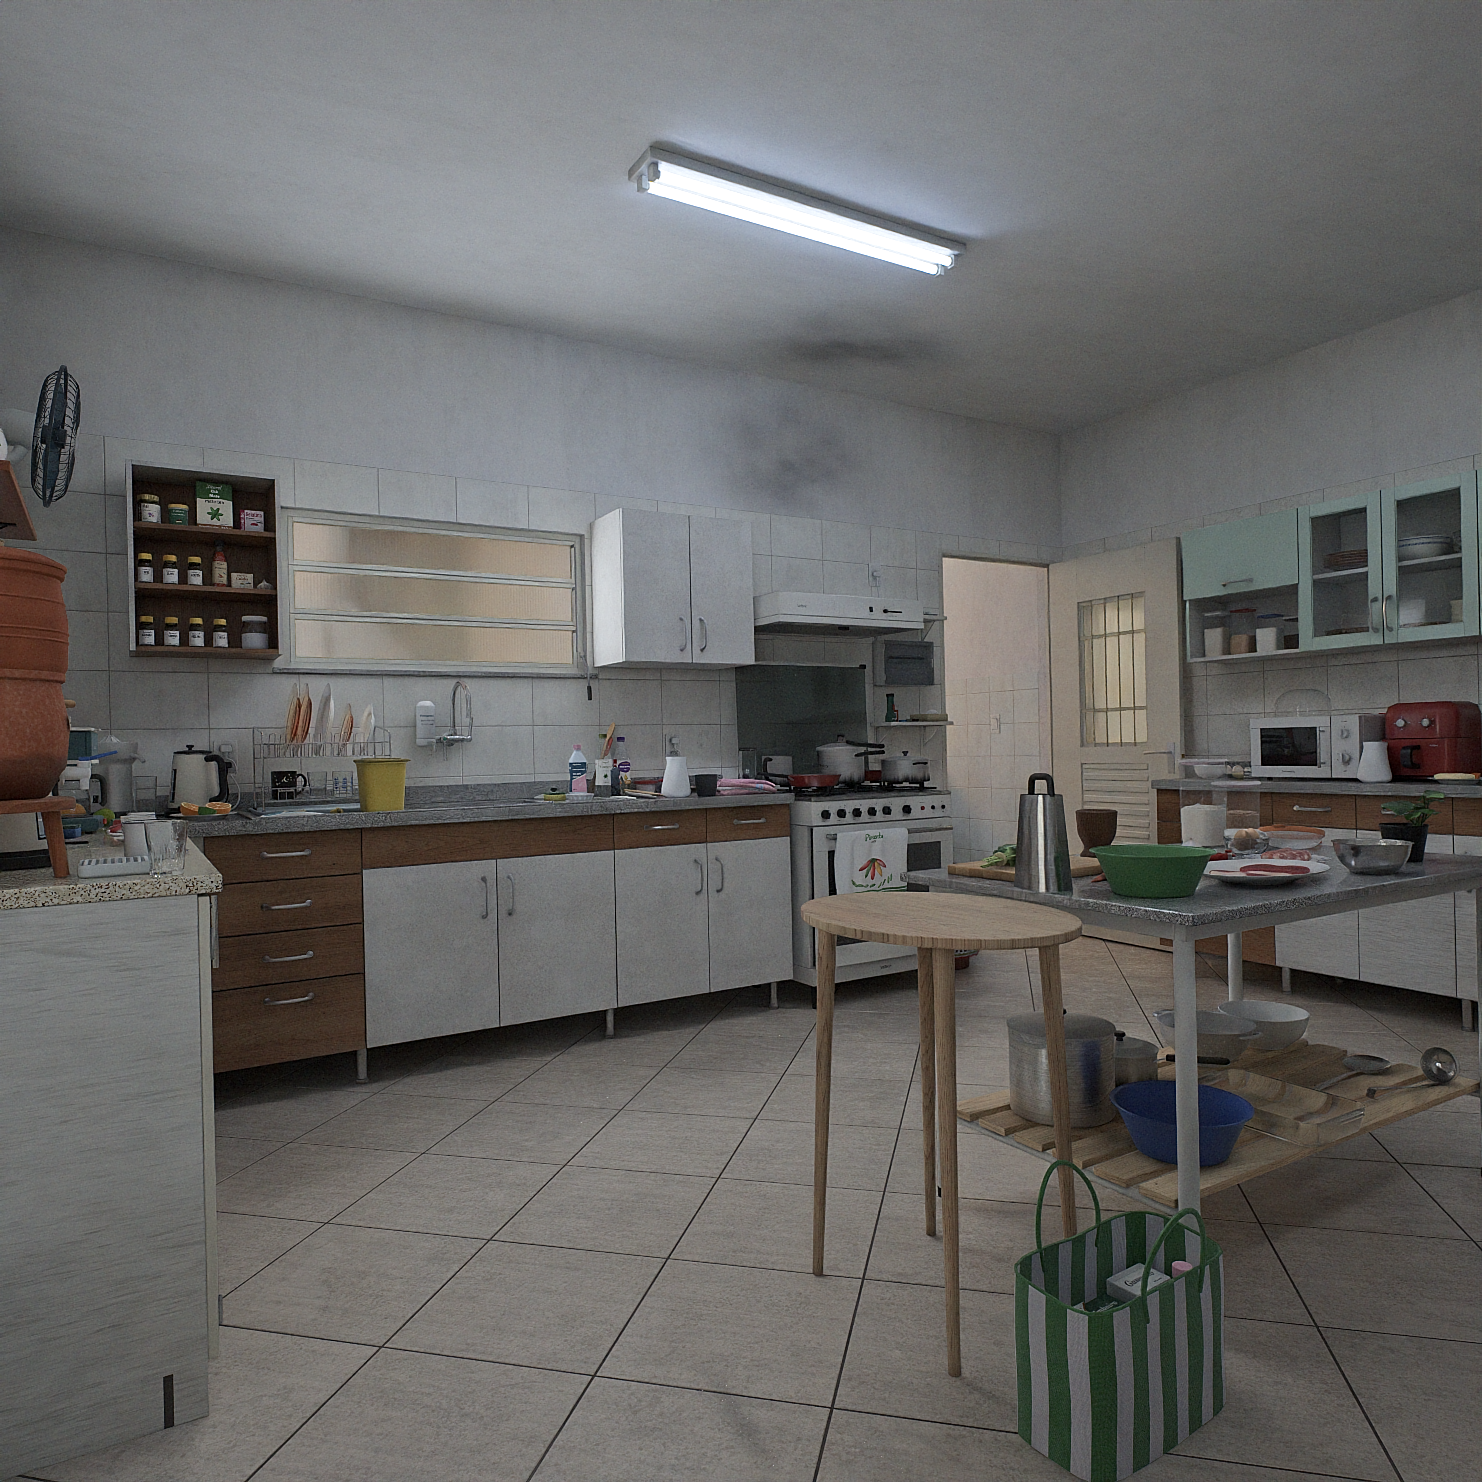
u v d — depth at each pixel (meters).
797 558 4.967
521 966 3.646
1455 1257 2.140
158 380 3.586
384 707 3.965
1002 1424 1.648
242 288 3.726
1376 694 4.455
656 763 4.565
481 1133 2.954
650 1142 2.859
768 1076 3.407
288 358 3.803
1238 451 4.981
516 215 3.366
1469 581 3.857
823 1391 1.742
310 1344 1.915
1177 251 3.716
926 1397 1.720
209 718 3.655
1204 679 5.158
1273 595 4.787
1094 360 4.770
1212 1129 2.031
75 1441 1.618
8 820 1.874
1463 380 4.147
